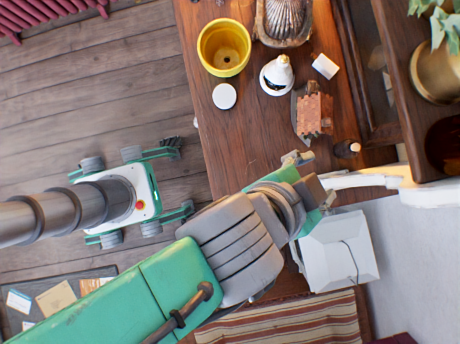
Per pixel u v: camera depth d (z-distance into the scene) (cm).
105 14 173.6
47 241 178.0
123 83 176.4
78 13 178.2
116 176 134.4
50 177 178.2
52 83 178.6
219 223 25.4
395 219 87.9
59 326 18.6
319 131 60.6
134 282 21.3
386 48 35.3
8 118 179.9
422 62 32.1
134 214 134.5
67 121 177.9
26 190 179.0
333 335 121.5
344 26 68.9
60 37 178.6
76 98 177.8
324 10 71.5
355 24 66.6
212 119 72.6
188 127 174.4
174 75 174.9
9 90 180.1
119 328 20.0
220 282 25.5
